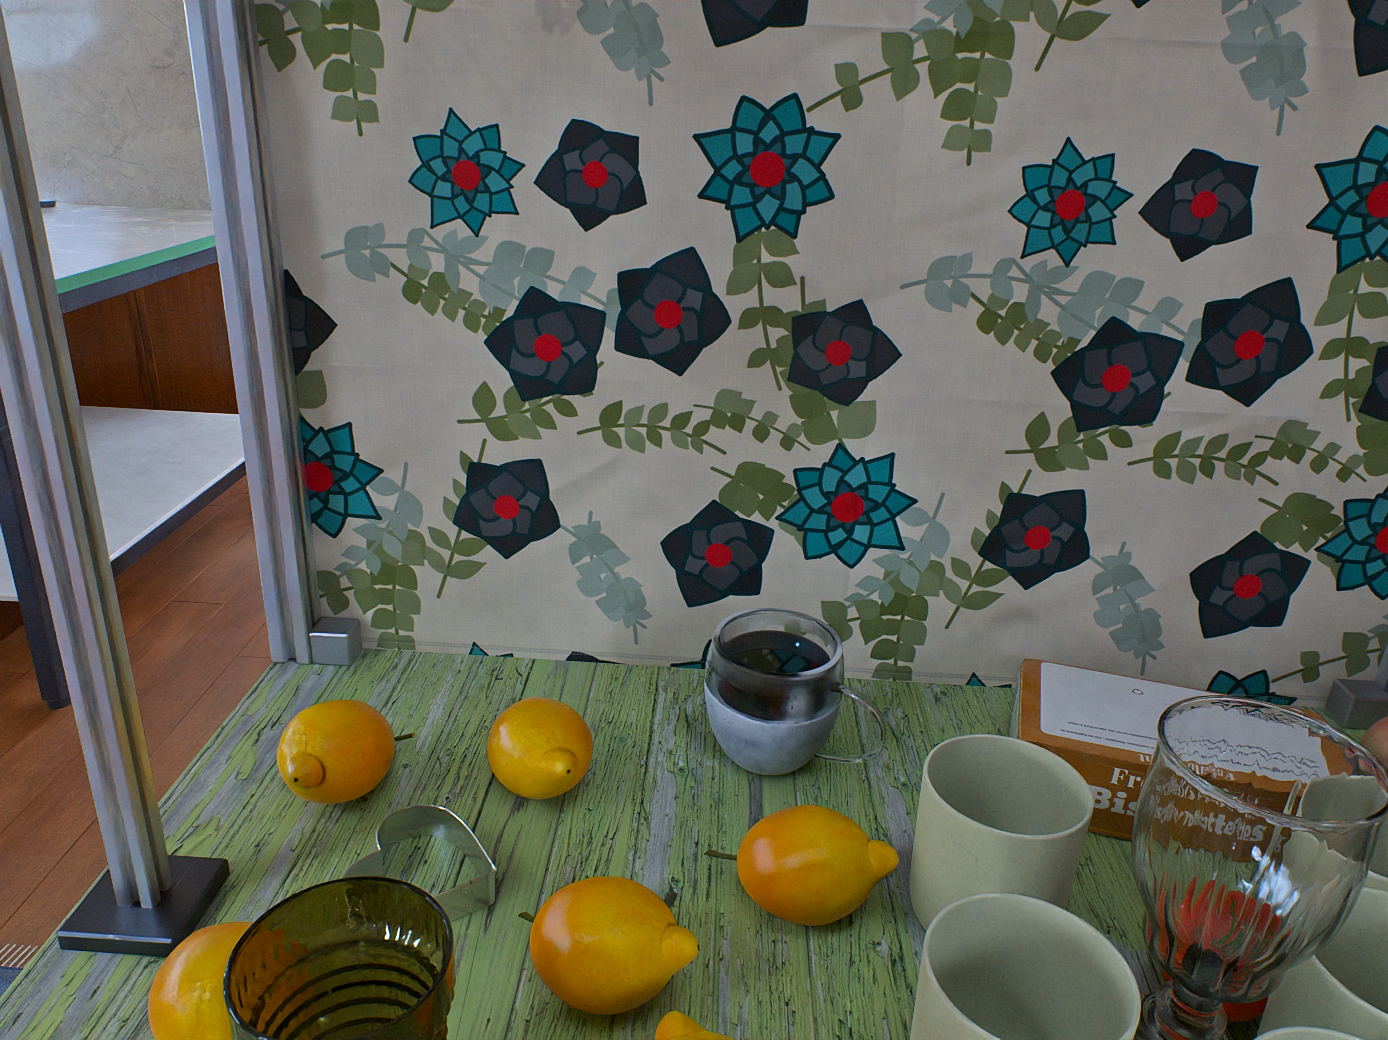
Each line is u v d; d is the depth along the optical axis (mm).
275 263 666
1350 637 746
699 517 733
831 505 725
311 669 757
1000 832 480
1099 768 608
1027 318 667
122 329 3300
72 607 460
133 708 492
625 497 730
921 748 699
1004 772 558
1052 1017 452
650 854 592
